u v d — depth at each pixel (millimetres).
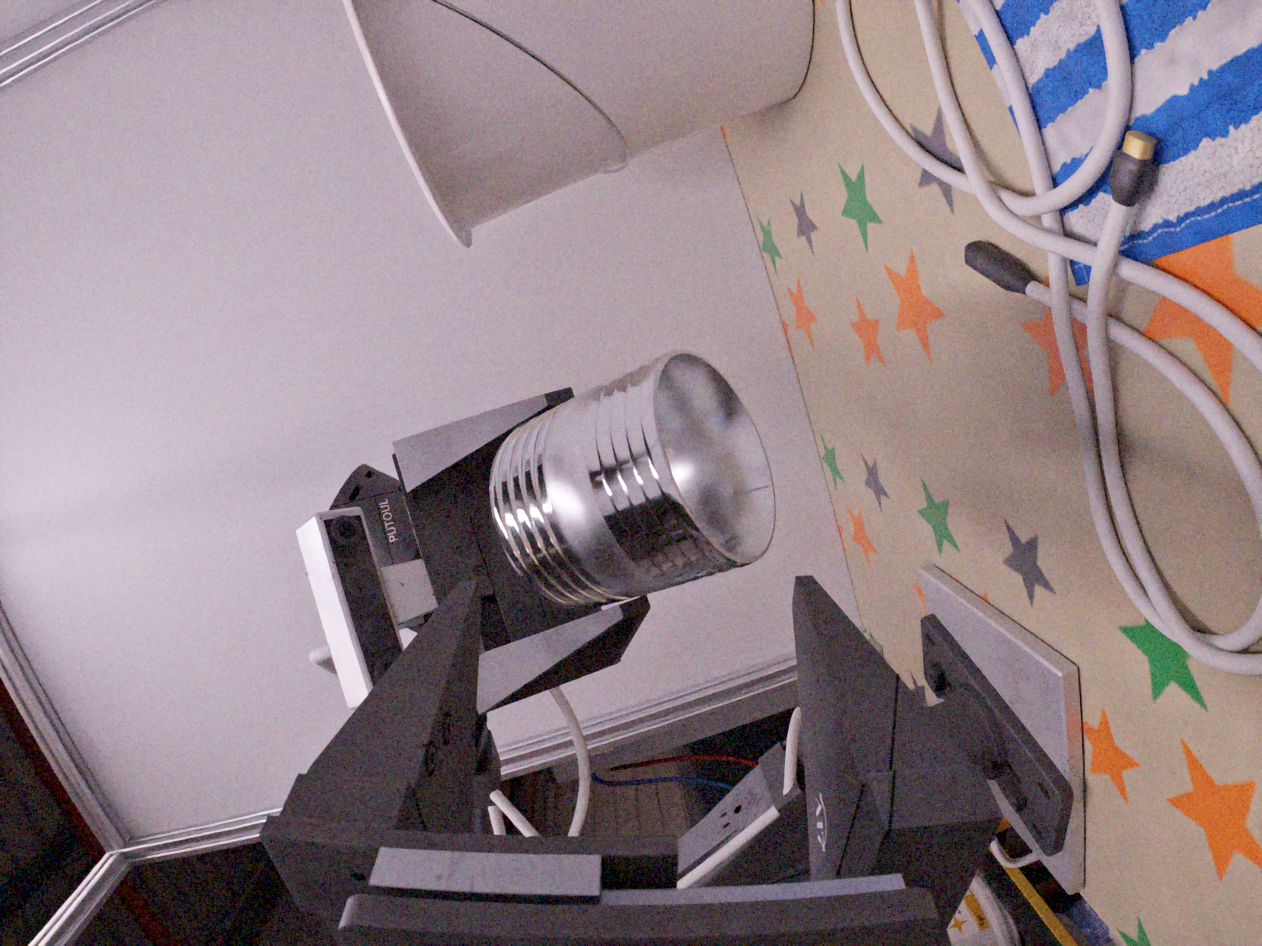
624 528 213
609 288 703
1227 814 238
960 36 267
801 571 780
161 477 715
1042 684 370
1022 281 284
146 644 756
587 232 690
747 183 662
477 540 333
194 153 645
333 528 308
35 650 749
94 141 632
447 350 707
